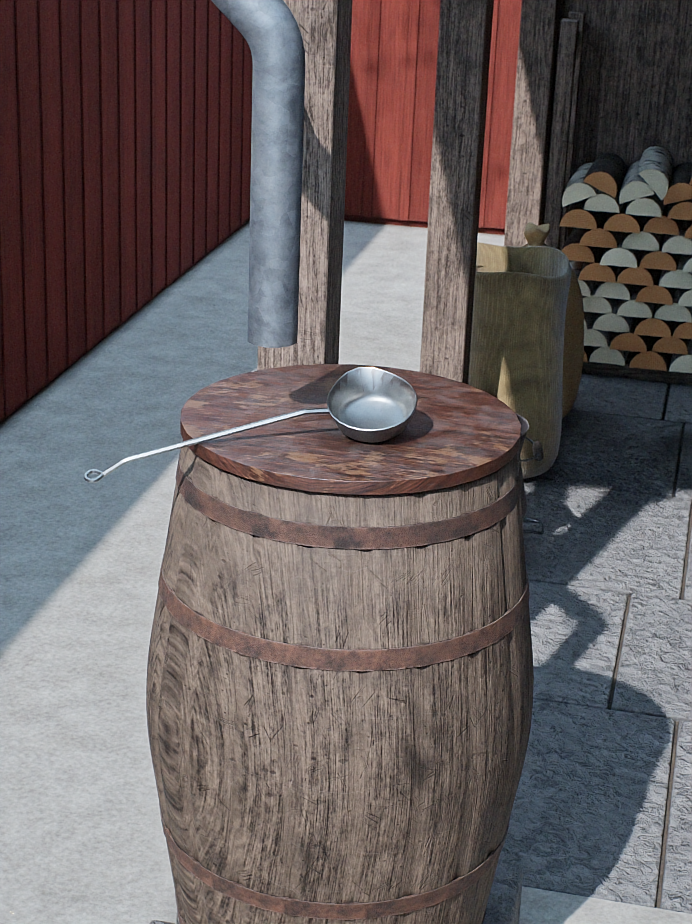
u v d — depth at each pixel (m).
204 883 2.449
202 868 2.434
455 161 4.146
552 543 4.361
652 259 5.398
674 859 3.092
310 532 2.196
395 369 2.584
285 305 2.269
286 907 2.379
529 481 4.742
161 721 2.407
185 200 6.389
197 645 2.323
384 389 2.345
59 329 5.303
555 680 3.695
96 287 5.577
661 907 2.962
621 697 3.635
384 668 2.238
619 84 5.595
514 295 4.491
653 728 3.521
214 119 6.626
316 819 2.297
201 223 6.619
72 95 5.183
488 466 2.251
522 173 5.654
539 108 5.569
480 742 2.340
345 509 2.186
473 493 2.248
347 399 2.341
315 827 2.303
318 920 2.383
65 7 5.029
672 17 5.486
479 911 2.545
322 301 2.707
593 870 3.052
